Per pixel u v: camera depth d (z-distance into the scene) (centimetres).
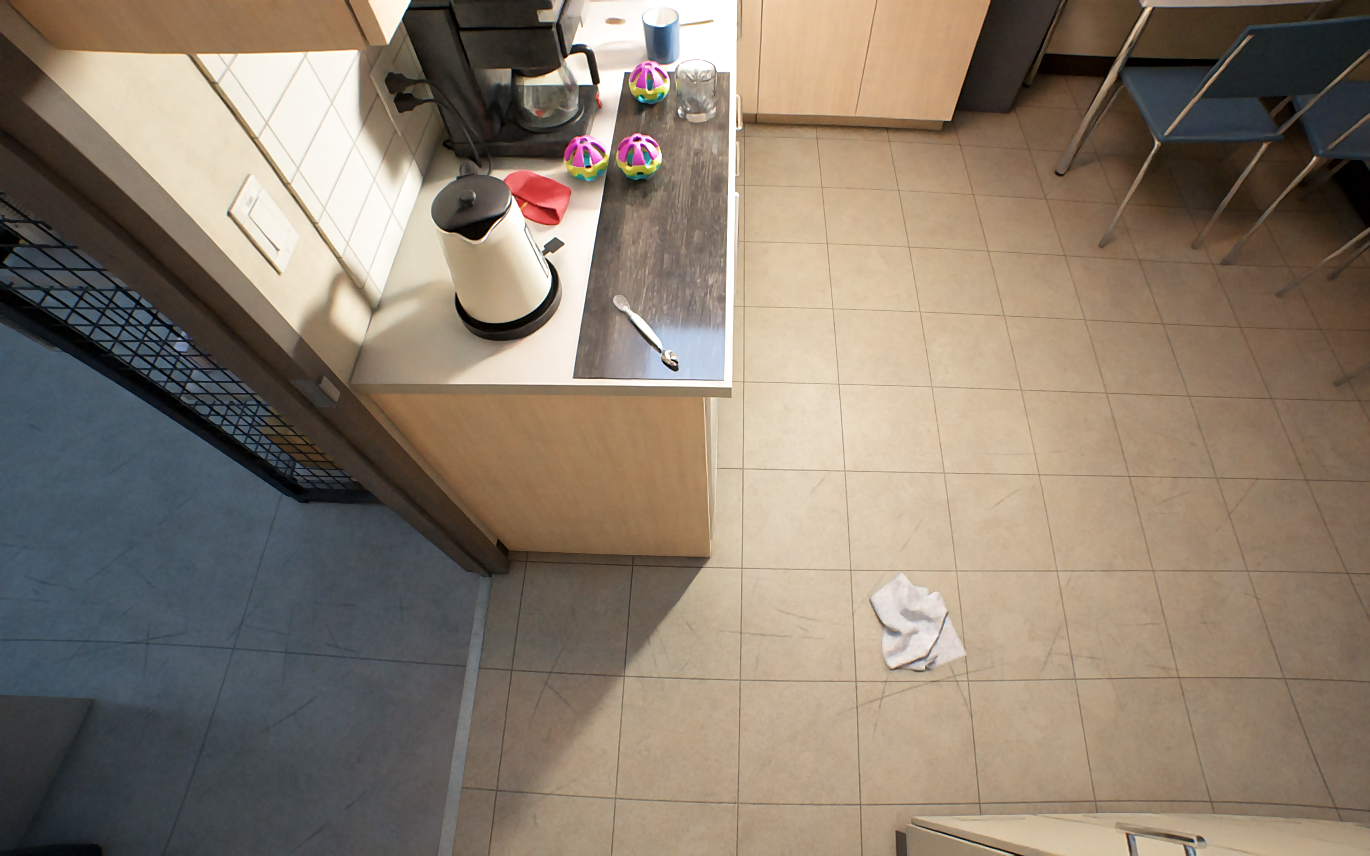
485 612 177.3
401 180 114.9
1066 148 260.3
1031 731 160.5
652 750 161.2
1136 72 211.1
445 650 172.9
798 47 228.2
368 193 104.1
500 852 150.6
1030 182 250.5
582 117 124.7
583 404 109.7
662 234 115.0
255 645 173.5
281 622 176.5
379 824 153.3
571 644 173.5
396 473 121.0
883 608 174.3
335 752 160.9
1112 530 184.4
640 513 154.7
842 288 225.9
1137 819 124.8
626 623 175.9
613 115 131.1
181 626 176.1
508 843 151.5
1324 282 226.2
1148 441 197.4
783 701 166.0
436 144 128.2
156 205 63.2
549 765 159.7
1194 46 268.6
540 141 121.7
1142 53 272.4
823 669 169.4
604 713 165.4
